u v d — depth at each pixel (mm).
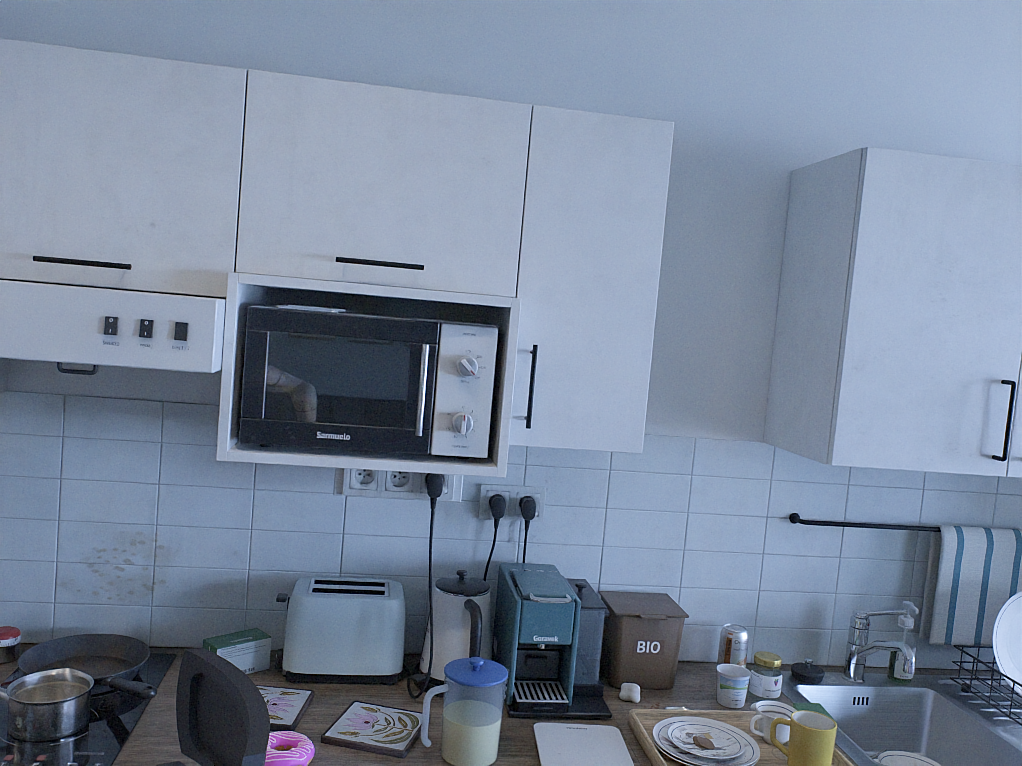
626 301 1711
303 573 1986
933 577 2192
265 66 1890
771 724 1654
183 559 1944
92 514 1908
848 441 1803
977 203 1801
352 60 1915
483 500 2023
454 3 1936
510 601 1826
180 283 1587
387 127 1617
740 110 2051
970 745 1951
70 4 1824
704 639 2141
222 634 1970
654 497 2092
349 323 1580
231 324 1539
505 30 1957
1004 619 2060
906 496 2188
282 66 1895
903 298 1795
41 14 1817
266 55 1888
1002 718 1975
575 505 2065
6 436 1869
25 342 1426
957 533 2152
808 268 1961
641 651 1939
